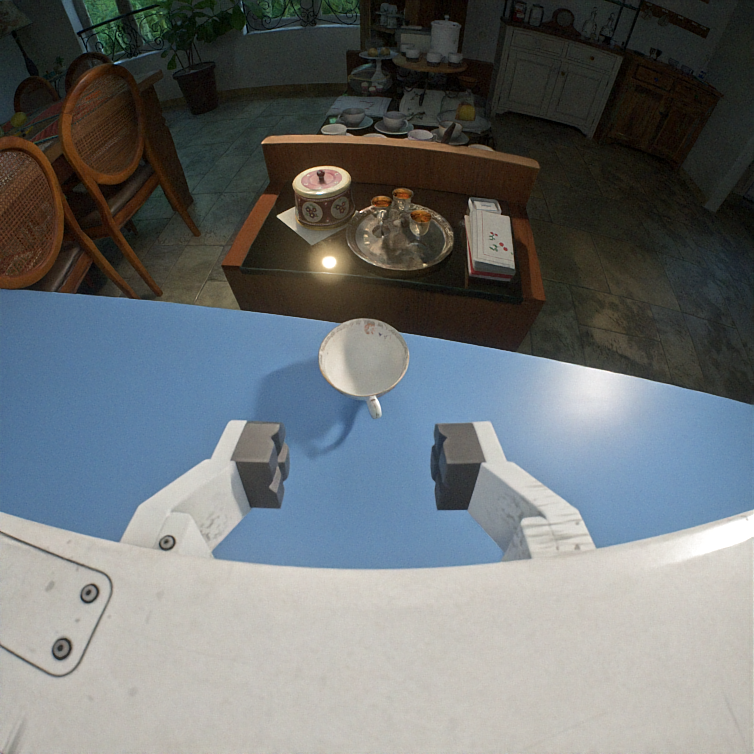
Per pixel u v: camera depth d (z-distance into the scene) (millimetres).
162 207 1790
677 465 373
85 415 408
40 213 761
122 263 1570
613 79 1820
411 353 451
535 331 1347
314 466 384
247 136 2189
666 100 1752
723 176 1725
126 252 1206
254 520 355
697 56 1567
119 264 1568
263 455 80
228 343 460
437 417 411
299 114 2355
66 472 369
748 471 360
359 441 398
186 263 1540
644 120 1962
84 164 856
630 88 1789
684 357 1301
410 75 1445
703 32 1384
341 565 335
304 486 374
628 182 2014
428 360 447
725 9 1174
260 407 417
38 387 428
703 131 1834
